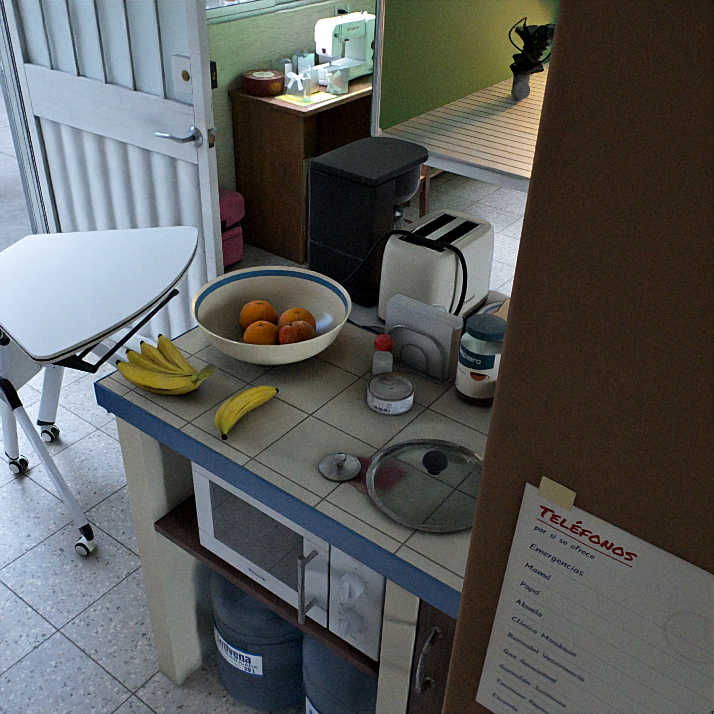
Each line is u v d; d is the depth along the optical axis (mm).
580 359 346
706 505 339
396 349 1531
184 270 2219
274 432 1355
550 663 445
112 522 2412
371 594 1282
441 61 3032
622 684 417
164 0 2286
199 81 2320
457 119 3014
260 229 3933
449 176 4924
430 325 1451
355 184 1621
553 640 435
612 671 417
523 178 2542
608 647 411
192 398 1428
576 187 312
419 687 1223
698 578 358
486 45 3271
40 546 2323
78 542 2281
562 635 429
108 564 2275
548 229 327
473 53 3208
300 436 1349
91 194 2896
